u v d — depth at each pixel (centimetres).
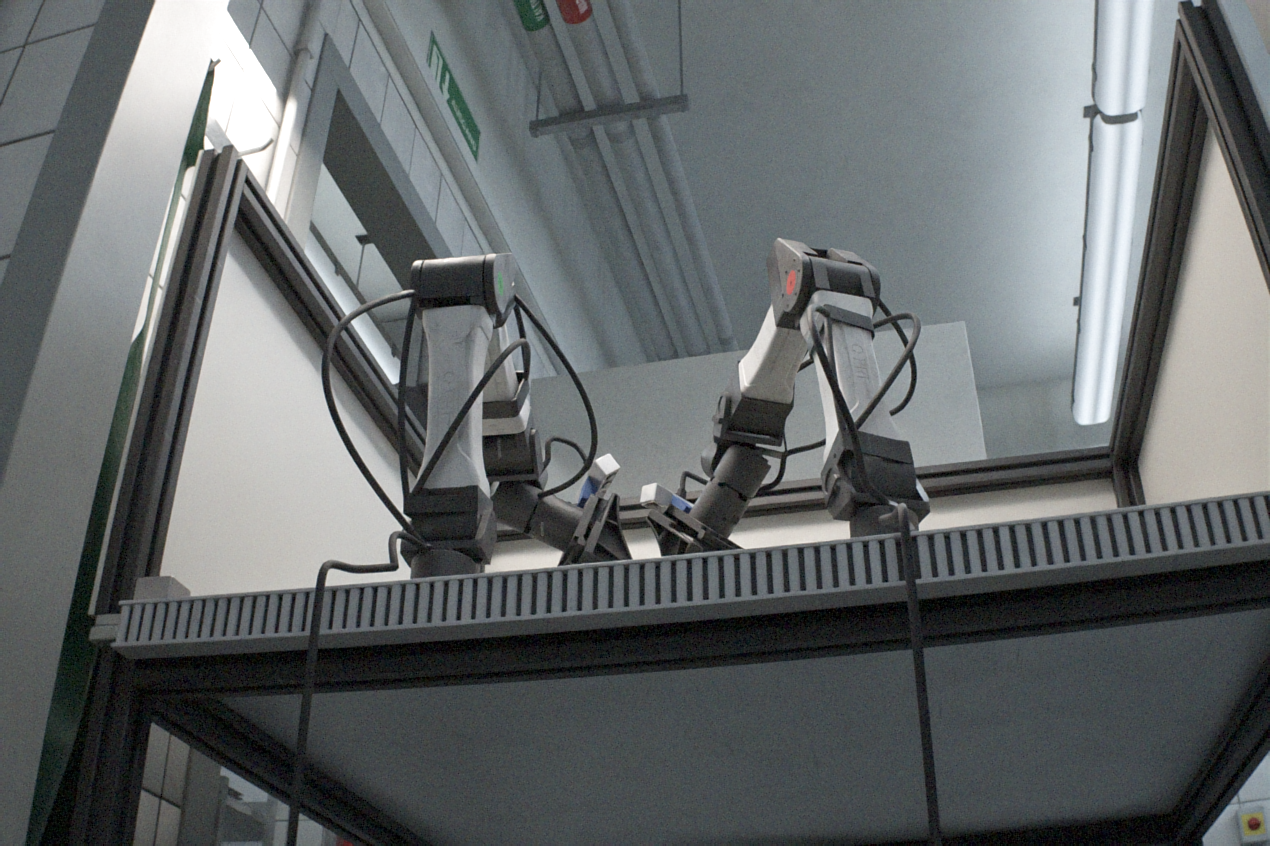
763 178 398.3
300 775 93.1
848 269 134.8
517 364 316.4
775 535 209.9
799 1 338.3
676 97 308.7
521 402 149.2
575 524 154.3
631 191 339.6
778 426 155.6
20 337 100.3
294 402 161.3
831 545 98.4
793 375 150.1
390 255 265.2
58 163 111.4
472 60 308.9
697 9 340.9
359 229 417.6
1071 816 166.3
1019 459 203.2
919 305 453.8
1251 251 125.1
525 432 149.8
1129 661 116.2
